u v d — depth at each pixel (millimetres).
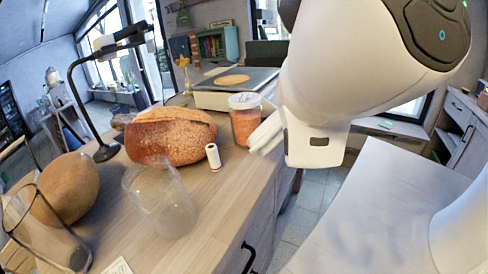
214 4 1497
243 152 388
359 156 314
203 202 280
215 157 322
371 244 172
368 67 55
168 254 202
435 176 232
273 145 227
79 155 251
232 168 347
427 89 51
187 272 182
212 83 546
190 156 319
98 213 253
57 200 171
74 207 190
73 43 3746
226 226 240
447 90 899
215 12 1542
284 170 593
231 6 1441
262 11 904
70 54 3774
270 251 696
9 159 2049
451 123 942
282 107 169
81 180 214
